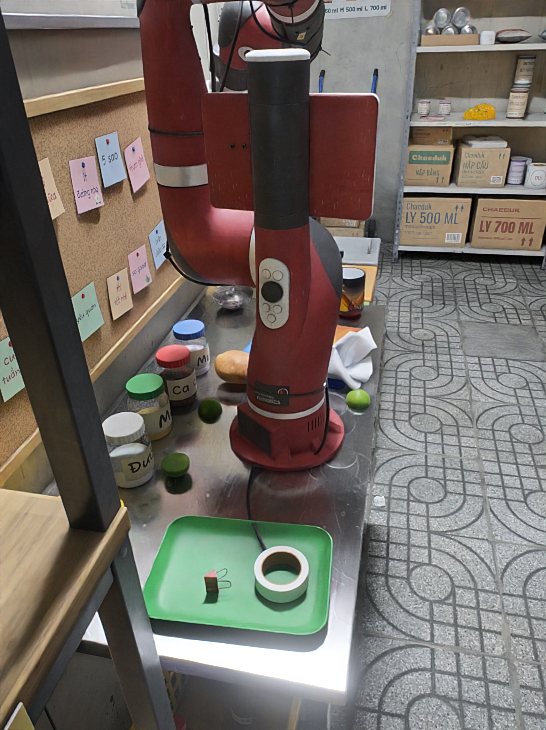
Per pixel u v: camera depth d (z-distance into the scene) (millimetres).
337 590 726
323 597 705
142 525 832
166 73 781
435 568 1701
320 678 629
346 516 836
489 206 3599
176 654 658
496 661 1448
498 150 3438
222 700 1379
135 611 397
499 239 3691
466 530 1824
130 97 972
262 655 654
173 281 1235
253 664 645
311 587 728
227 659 651
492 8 3393
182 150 838
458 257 3948
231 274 909
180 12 757
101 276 927
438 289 3483
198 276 949
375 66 3684
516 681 1403
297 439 933
